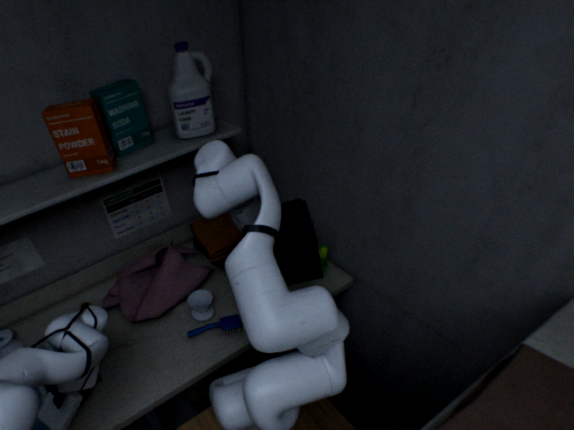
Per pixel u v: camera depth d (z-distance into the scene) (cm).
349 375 155.4
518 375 52.5
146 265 143.0
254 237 54.1
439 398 128.7
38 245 136.4
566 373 51.9
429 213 98.9
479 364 107.1
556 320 64.8
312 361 55.4
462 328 106.6
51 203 104.8
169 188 153.5
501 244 86.0
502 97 72.8
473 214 88.6
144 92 126.5
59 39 105.5
